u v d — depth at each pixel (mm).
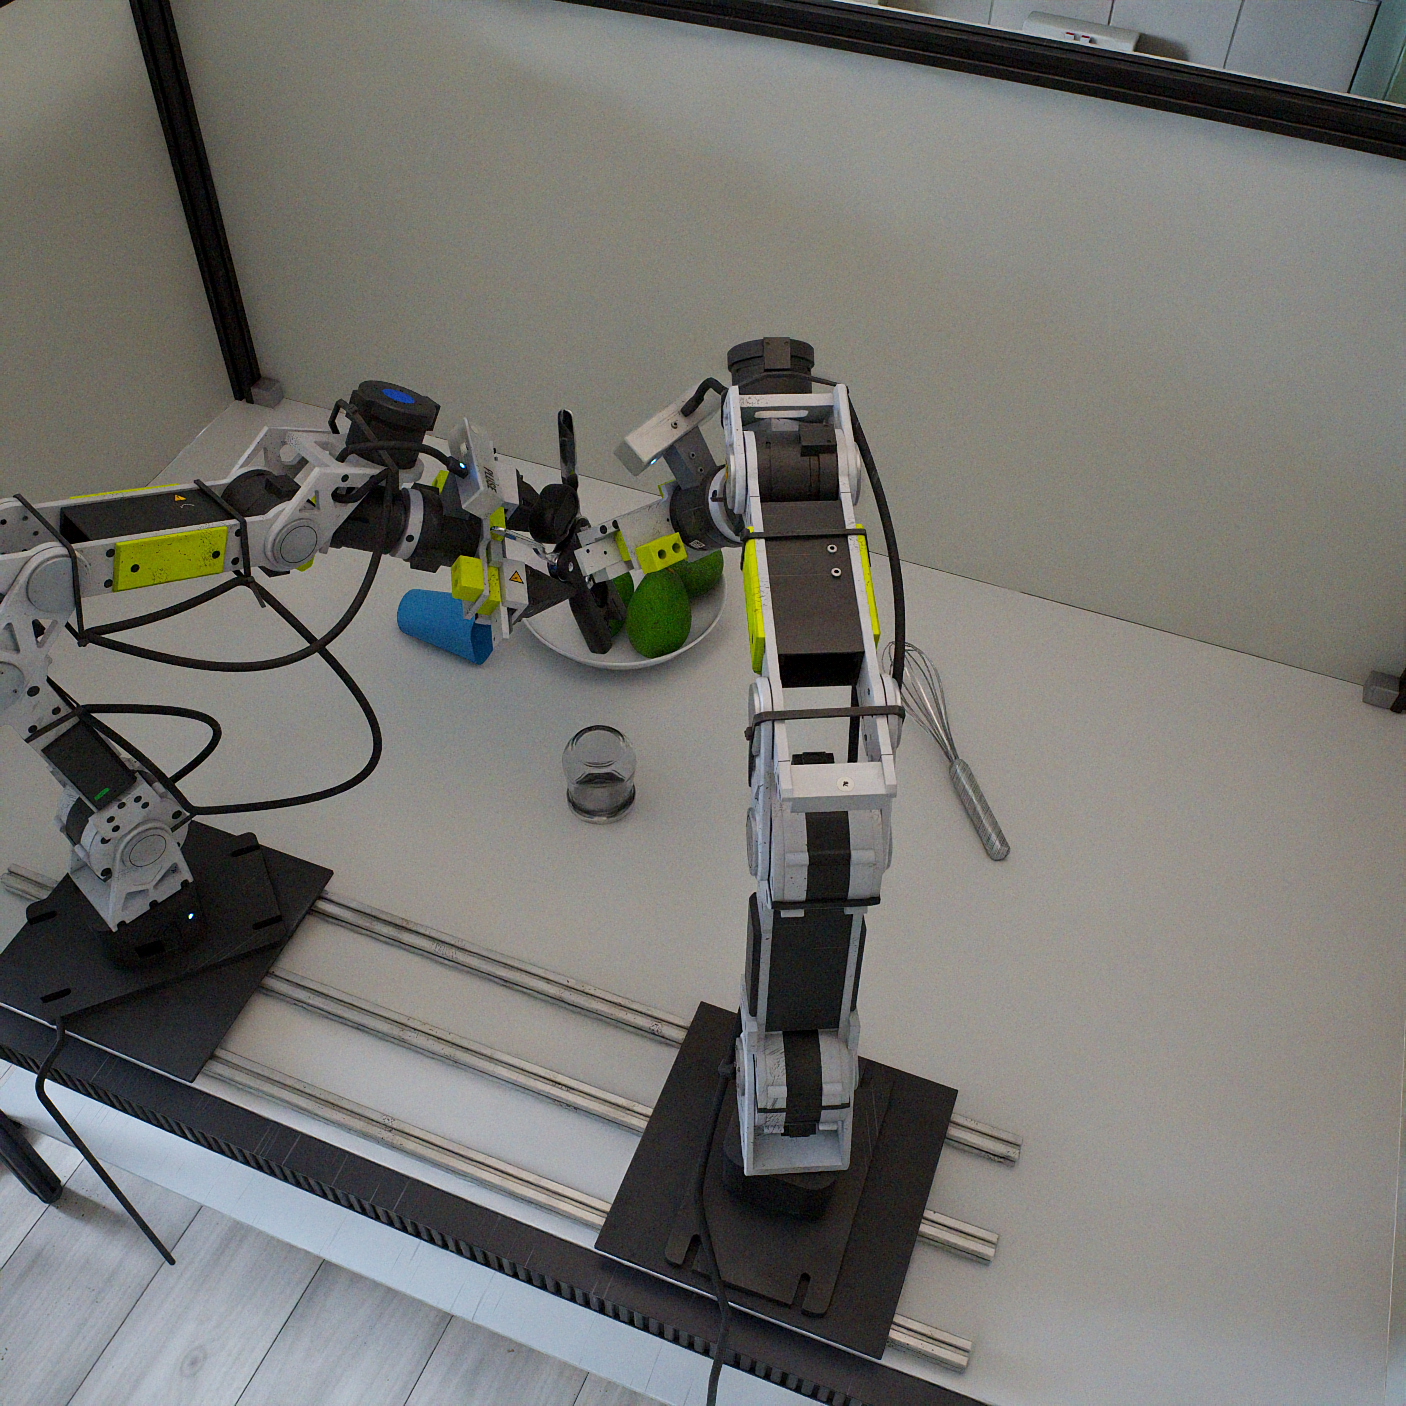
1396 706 1429
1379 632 1407
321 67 1388
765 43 1205
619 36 1250
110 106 1400
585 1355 1487
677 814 1325
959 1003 1193
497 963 1190
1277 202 1140
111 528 918
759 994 896
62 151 1356
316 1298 1738
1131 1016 1187
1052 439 1390
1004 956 1226
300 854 1283
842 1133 970
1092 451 1382
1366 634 1415
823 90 1217
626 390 1549
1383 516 1311
